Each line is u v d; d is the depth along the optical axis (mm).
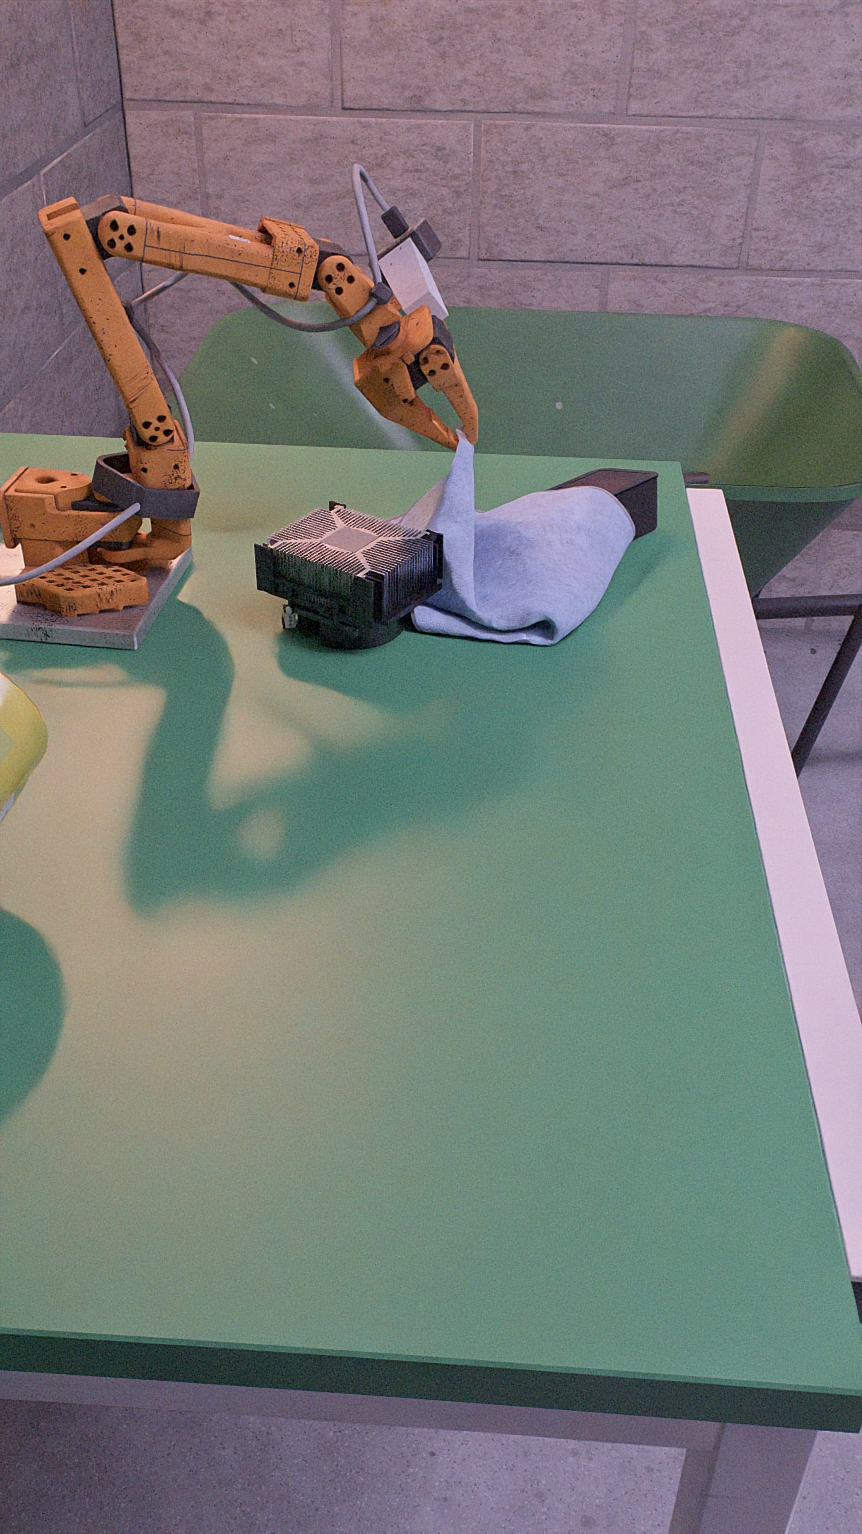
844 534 2268
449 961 669
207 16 1895
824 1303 520
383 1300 518
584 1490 1168
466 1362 499
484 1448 1196
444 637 928
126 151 1999
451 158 1976
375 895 708
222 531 1056
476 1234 542
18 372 1603
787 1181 566
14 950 670
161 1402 545
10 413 1582
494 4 1863
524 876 723
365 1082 605
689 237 2016
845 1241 546
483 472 1157
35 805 766
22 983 652
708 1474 551
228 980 656
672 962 671
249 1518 1145
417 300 918
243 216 2041
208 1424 1210
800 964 676
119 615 915
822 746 2093
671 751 820
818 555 2294
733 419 1965
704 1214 552
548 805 774
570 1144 579
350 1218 547
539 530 958
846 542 2276
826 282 2040
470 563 929
